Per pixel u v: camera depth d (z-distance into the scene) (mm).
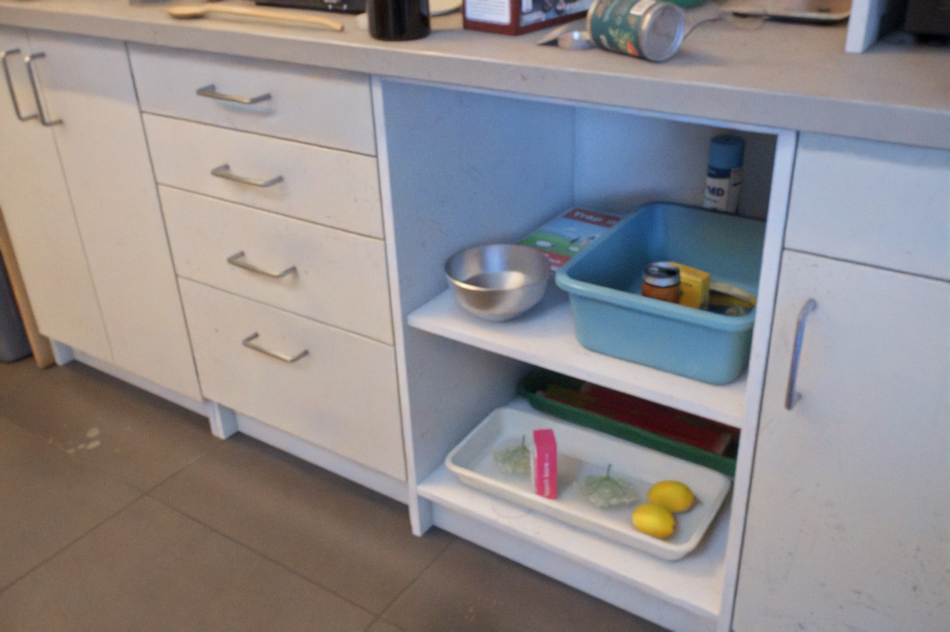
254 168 1517
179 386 1958
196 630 1511
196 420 2053
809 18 1207
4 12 1671
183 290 1793
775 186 1021
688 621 1439
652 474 1612
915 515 1092
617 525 1446
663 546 1402
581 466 1656
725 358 1222
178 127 1587
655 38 1051
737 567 1285
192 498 1812
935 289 968
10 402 2151
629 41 1059
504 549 1625
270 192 1519
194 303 1790
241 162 1530
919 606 1142
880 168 948
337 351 1596
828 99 910
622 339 1300
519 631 1480
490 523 1555
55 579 1629
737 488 1226
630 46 1064
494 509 1567
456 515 1663
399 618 1515
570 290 1285
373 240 1427
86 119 1737
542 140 1704
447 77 1164
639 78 1015
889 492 1099
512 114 1594
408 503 1765
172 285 1808
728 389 1248
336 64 1262
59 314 2135
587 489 1576
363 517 1741
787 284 1062
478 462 1677
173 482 1859
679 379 1275
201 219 1661
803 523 1189
